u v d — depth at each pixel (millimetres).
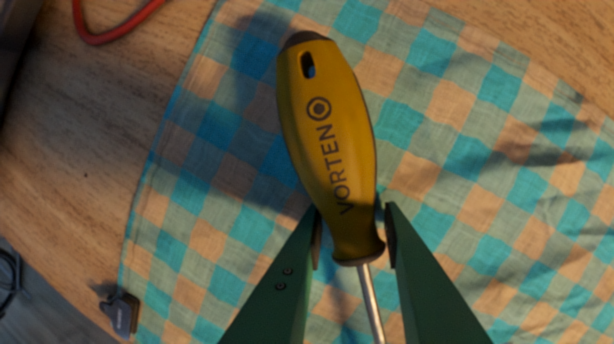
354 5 143
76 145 177
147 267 180
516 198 147
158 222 174
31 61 174
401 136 150
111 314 179
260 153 160
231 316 177
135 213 176
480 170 148
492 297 155
